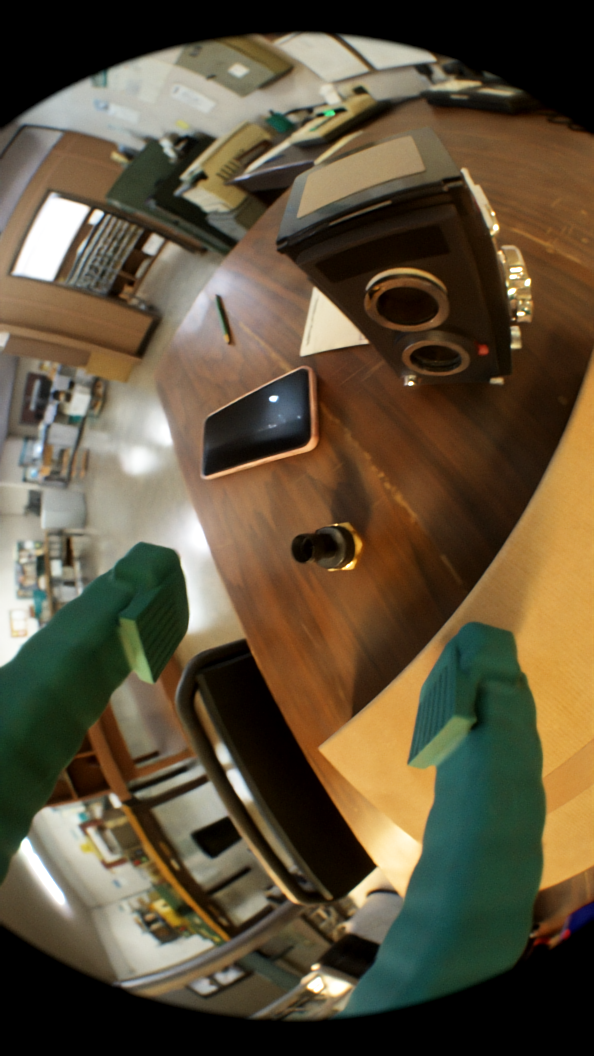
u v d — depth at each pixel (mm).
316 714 224
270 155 417
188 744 1590
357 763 145
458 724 63
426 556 175
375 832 169
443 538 168
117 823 936
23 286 1435
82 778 1207
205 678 289
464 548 159
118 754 1256
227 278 360
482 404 150
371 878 337
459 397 160
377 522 199
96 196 1092
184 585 120
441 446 169
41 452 6580
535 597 95
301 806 235
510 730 56
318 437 230
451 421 164
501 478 144
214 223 1094
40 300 1705
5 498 6656
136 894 2421
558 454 89
